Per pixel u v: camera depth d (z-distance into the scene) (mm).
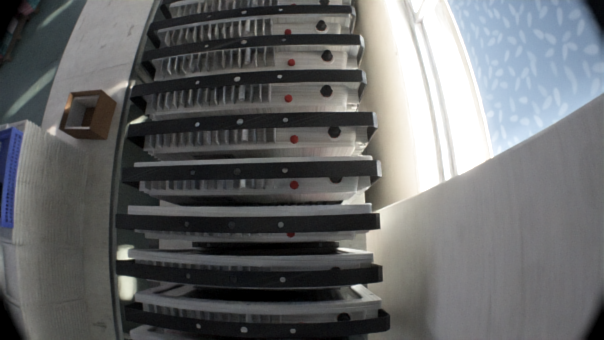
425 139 1129
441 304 343
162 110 443
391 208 600
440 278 356
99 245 1681
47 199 1325
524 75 423
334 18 468
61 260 1393
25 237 1078
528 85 416
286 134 431
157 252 372
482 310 243
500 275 222
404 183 1346
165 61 454
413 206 473
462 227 307
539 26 346
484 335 228
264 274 336
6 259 982
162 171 363
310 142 431
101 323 1542
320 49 459
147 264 367
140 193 2496
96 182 1787
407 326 463
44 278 1169
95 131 1705
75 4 3202
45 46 3010
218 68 460
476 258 270
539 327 150
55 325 1160
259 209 388
